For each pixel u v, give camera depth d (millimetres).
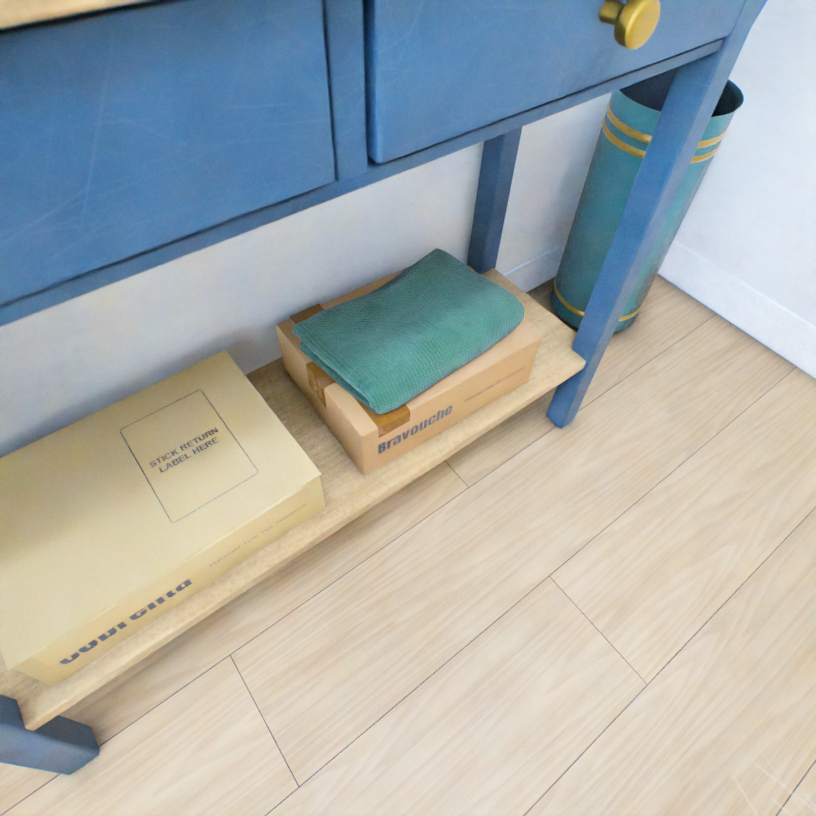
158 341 747
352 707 757
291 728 740
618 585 871
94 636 572
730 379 1138
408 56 327
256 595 844
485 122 401
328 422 787
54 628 545
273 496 639
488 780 712
